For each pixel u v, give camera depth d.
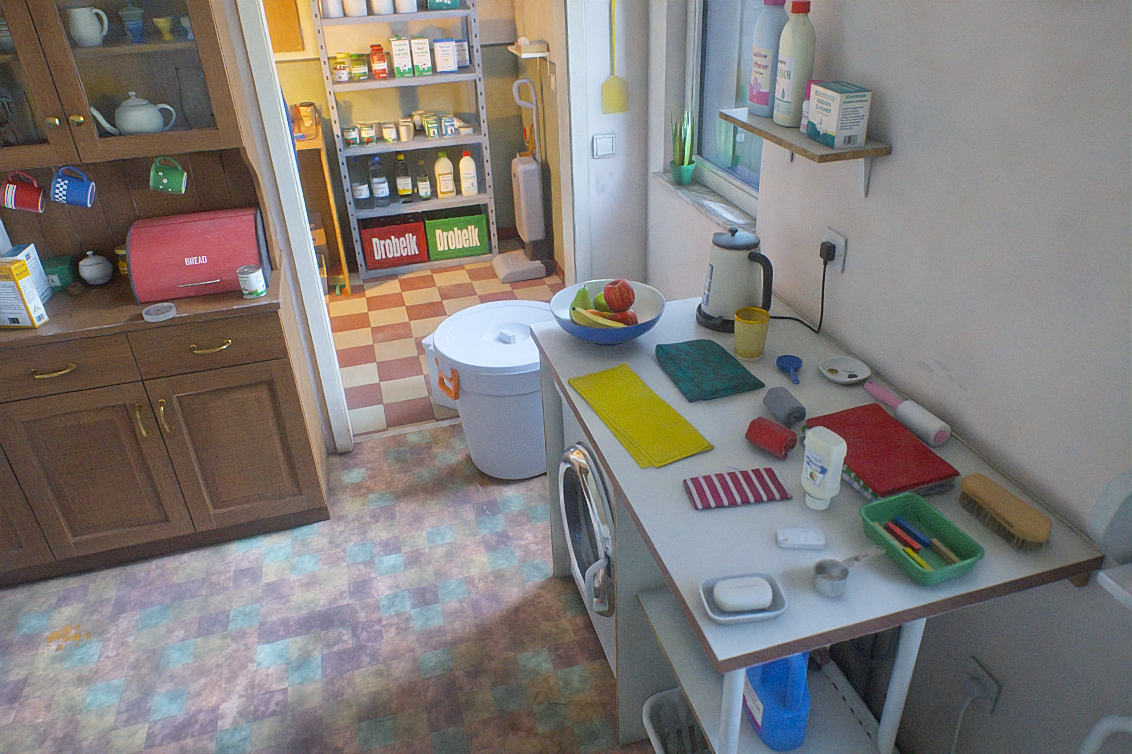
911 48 1.542
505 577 2.570
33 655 2.362
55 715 2.177
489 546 2.699
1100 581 1.174
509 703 2.157
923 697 1.873
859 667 2.034
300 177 4.737
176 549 2.732
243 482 2.651
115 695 2.227
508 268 4.642
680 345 1.938
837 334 1.960
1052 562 1.293
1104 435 1.272
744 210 2.468
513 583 2.545
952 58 1.445
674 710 2.027
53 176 2.263
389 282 4.712
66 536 2.562
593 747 2.034
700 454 1.584
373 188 4.598
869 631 1.219
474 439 2.949
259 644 2.367
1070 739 1.452
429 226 4.767
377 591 2.537
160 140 2.222
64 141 2.158
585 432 1.709
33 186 2.267
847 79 1.749
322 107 4.591
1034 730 1.537
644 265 3.206
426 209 4.679
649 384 1.826
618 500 1.640
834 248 1.881
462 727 2.098
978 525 1.375
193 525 2.679
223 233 2.450
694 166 2.704
